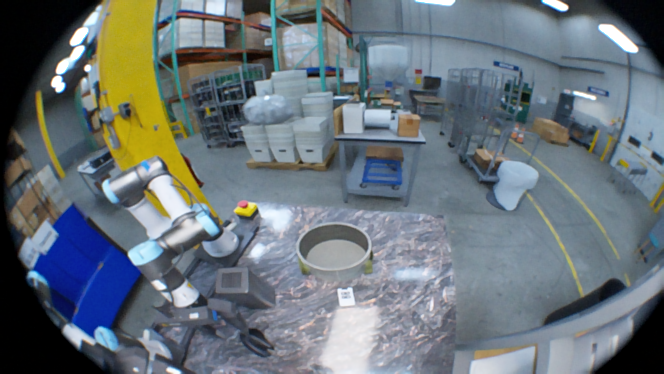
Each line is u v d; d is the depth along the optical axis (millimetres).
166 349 194
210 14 3483
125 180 283
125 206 298
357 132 1681
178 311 190
